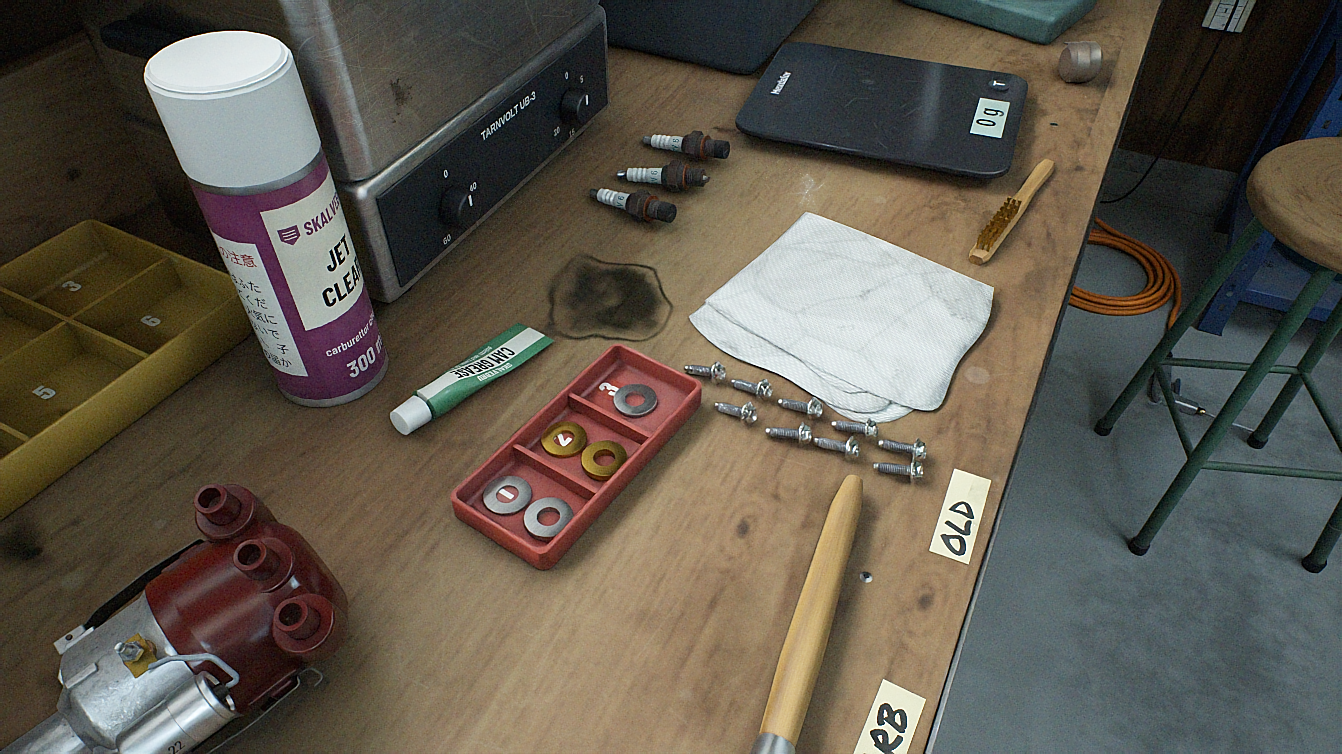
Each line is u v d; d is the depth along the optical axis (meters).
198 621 0.367
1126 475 1.644
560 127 0.704
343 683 0.423
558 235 0.669
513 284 0.629
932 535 0.481
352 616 0.448
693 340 0.588
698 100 0.810
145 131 0.586
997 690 1.356
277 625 0.354
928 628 0.443
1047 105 0.802
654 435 0.507
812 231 0.659
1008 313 0.607
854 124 0.745
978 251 0.643
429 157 0.574
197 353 0.558
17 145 0.597
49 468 0.500
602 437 0.524
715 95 0.817
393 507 0.494
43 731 0.368
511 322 0.601
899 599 0.454
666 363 0.573
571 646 0.436
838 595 0.443
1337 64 1.603
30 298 0.608
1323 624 1.438
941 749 1.294
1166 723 1.324
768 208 0.693
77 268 0.629
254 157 0.431
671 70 0.850
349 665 0.429
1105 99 0.808
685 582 0.461
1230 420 1.329
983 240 0.640
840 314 0.598
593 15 0.703
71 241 0.620
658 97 0.814
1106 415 1.684
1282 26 1.899
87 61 0.620
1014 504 1.597
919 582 0.461
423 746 0.403
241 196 0.442
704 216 0.686
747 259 0.649
